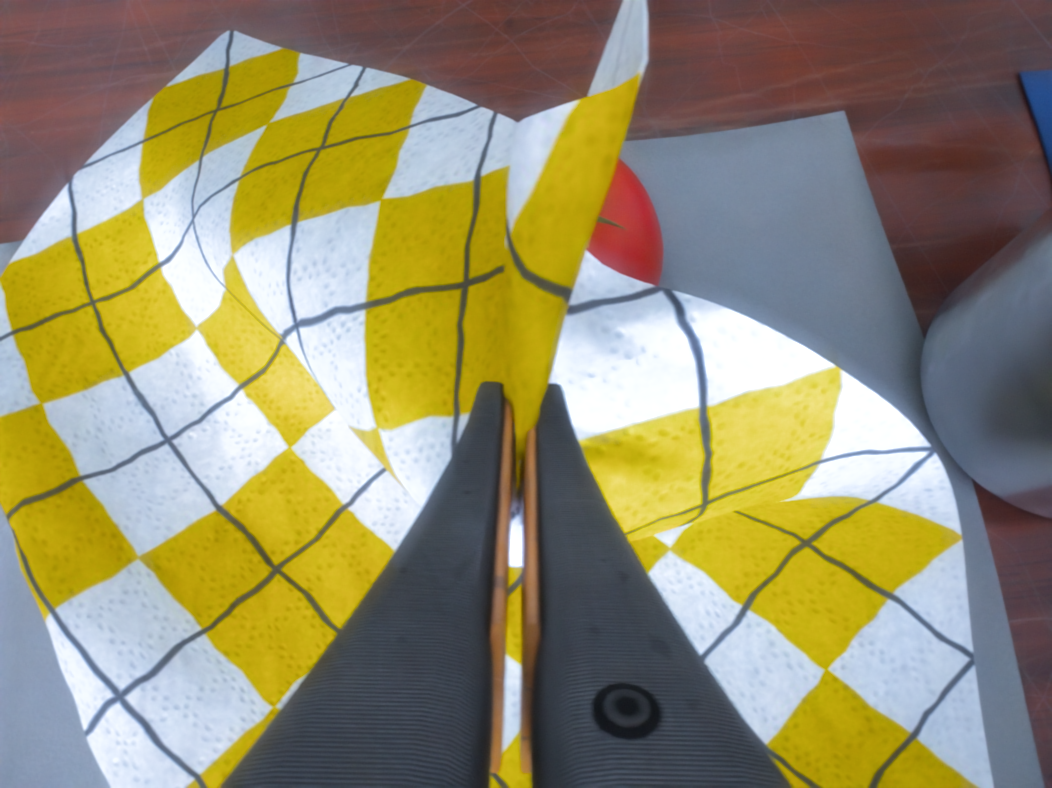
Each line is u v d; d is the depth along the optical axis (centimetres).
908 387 20.5
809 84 23.0
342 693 5.8
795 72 23.2
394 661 6.1
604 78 10.4
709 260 21.6
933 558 17.4
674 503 13.0
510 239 9.0
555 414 9.8
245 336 20.7
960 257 21.5
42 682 19.4
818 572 18.5
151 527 19.4
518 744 18.6
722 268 21.5
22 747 19.0
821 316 21.1
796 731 18.4
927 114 22.6
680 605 19.2
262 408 20.9
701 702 5.8
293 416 20.8
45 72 24.2
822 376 13.0
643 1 9.3
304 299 15.6
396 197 15.4
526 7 24.1
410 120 17.0
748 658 18.8
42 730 19.1
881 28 23.4
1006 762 18.1
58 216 22.6
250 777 5.2
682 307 12.6
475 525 7.7
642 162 22.4
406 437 13.3
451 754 5.4
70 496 18.9
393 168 16.0
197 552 19.4
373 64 23.8
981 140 22.4
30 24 24.7
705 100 23.0
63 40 24.5
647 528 13.5
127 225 21.9
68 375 20.6
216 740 17.6
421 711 5.6
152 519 19.5
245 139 19.9
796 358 12.7
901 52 23.2
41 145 23.5
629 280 12.9
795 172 22.2
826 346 20.8
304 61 22.1
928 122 22.6
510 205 8.9
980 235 21.6
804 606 18.7
